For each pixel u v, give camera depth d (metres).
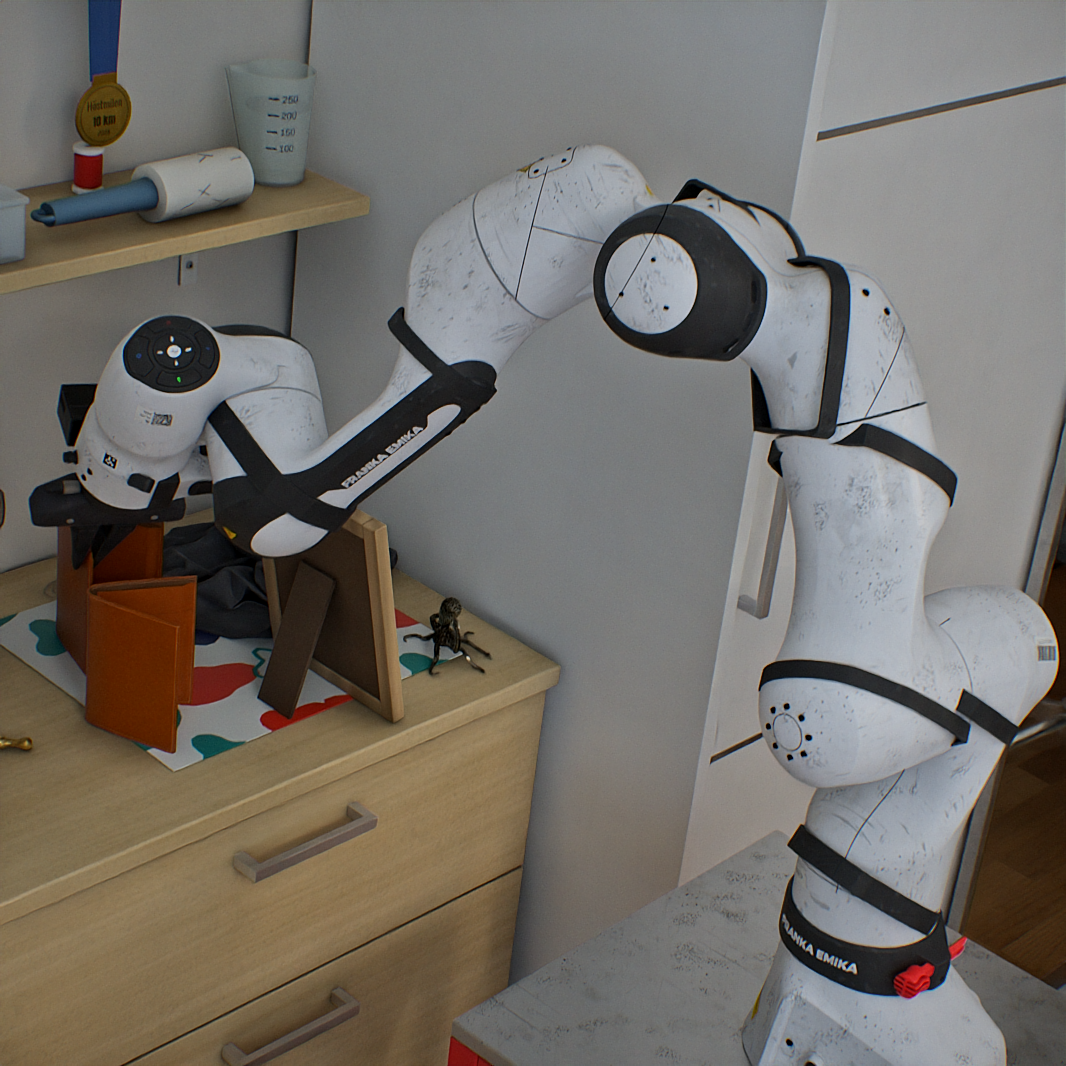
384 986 2.187
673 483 2.034
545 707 2.235
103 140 2.051
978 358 2.253
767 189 1.873
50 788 1.899
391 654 1.999
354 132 2.214
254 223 2.060
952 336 2.200
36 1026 1.855
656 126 1.940
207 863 1.928
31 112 2.047
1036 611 1.660
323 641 2.069
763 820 2.312
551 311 1.690
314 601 2.013
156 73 2.130
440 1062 2.312
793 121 1.836
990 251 2.187
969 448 2.313
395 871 2.126
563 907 2.294
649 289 1.552
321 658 2.086
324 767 1.974
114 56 2.028
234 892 1.969
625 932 1.887
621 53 1.946
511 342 1.709
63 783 1.908
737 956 1.874
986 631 1.615
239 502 1.749
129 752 1.959
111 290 2.195
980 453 2.334
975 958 1.906
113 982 1.902
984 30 2.027
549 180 1.647
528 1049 1.743
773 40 1.829
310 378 1.814
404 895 2.151
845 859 1.643
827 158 1.932
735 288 1.554
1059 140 2.198
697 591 2.048
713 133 1.898
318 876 2.045
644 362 2.021
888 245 2.054
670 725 2.117
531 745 2.204
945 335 2.189
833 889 1.664
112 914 1.867
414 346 1.693
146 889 1.885
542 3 1.996
